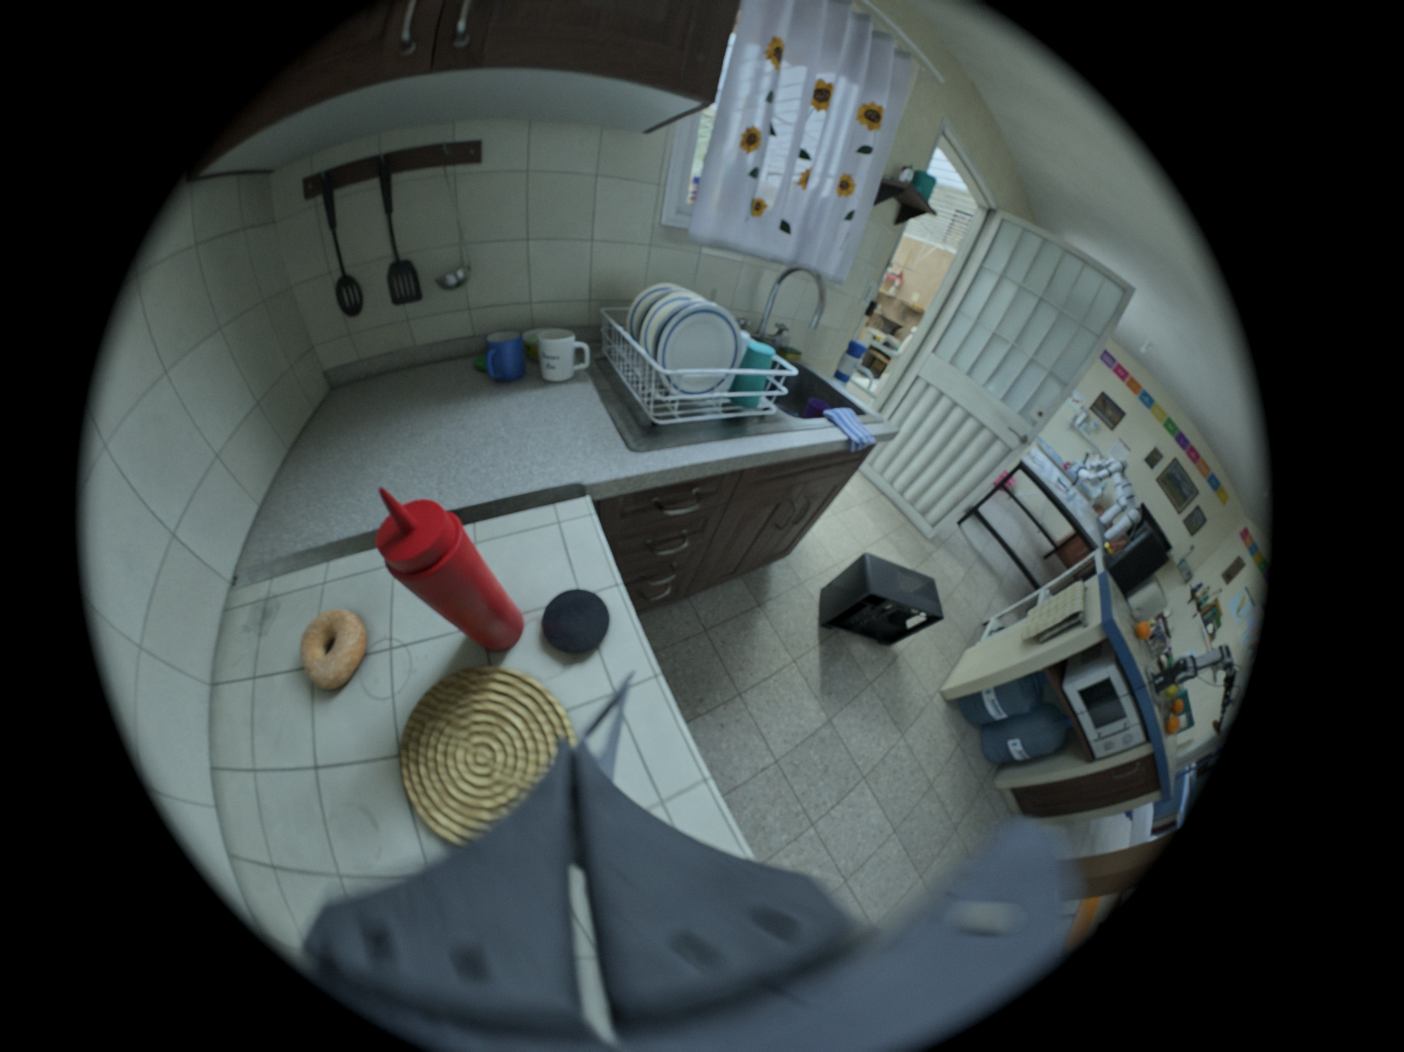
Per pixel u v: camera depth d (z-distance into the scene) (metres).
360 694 0.190
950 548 1.861
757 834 0.722
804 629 1.283
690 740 0.239
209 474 0.160
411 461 0.392
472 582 0.175
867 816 0.757
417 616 0.257
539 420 0.505
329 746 0.147
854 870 0.614
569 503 0.395
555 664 0.263
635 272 0.691
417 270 0.449
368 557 0.281
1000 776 0.769
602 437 0.499
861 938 0.403
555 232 0.533
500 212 0.445
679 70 0.192
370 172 0.232
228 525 0.194
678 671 1.087
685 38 0.146
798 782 0.852
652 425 0.548
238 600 0.177
